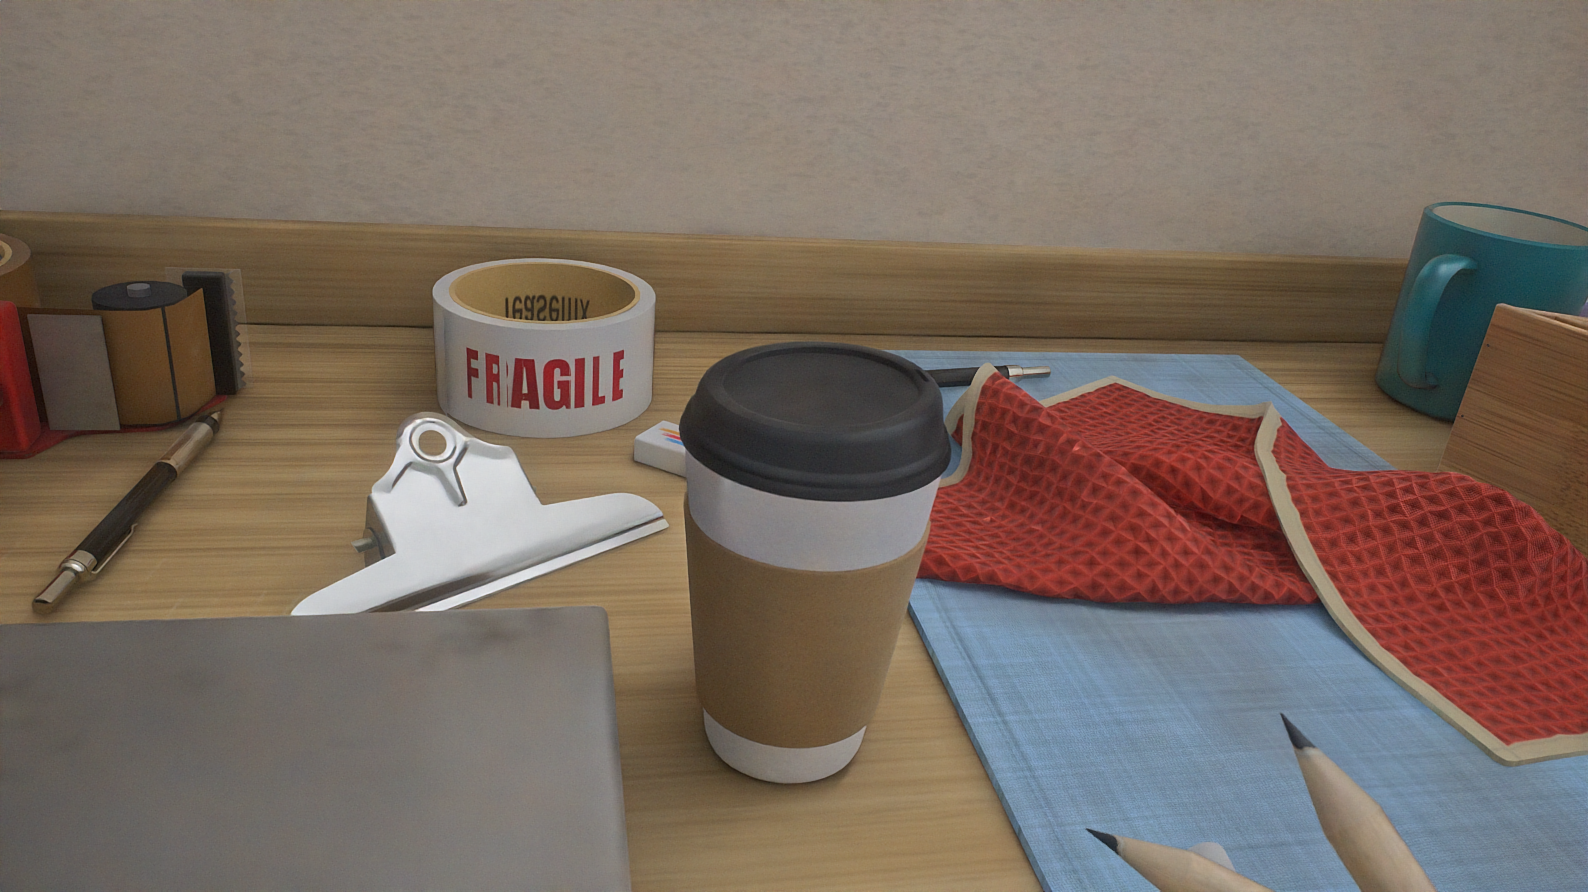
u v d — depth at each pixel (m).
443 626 0.286
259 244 0.549
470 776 0.240
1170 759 0.329
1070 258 0.632
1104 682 0.359
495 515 0.388
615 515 0.413
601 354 0.478
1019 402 0.447
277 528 0.403
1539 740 0.349
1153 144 0.647
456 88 0.566
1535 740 0.349
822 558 0.269
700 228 0.619
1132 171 0.652
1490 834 0.313
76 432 0.449
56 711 0.247
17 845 0.214
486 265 0.528
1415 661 0.380
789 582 0.271
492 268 0.526
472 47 0.559
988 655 0.367
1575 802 0.328
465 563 0.375
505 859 0.221
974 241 0.652
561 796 0.238
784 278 0.606
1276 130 0.658
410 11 0.547
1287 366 0.646
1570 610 0.402
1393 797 0.323
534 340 0.465
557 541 0.396
